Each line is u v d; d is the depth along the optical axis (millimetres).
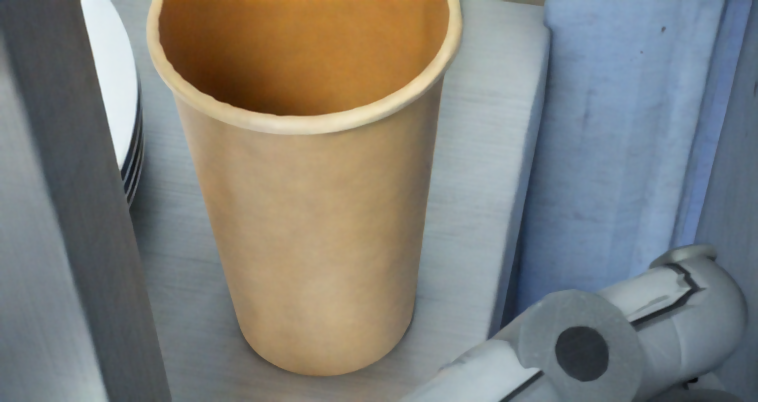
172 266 500
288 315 439
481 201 520
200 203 521
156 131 547
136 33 586
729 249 514
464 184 526
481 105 554
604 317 170
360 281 427
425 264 500
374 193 395
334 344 451
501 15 591
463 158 535
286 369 468
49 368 305
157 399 346
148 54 577
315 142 369
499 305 508
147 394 337
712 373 199
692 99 609
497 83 563
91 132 274
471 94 559
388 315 453
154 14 388
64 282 279
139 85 508
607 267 698
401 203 409
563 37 587
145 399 336
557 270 702
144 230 512
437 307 486
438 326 481
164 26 395
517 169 530
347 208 395
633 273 706
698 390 189
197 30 418
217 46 430
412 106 377
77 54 261
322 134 366
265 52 445
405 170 398
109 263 296
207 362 472
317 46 448
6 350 304
